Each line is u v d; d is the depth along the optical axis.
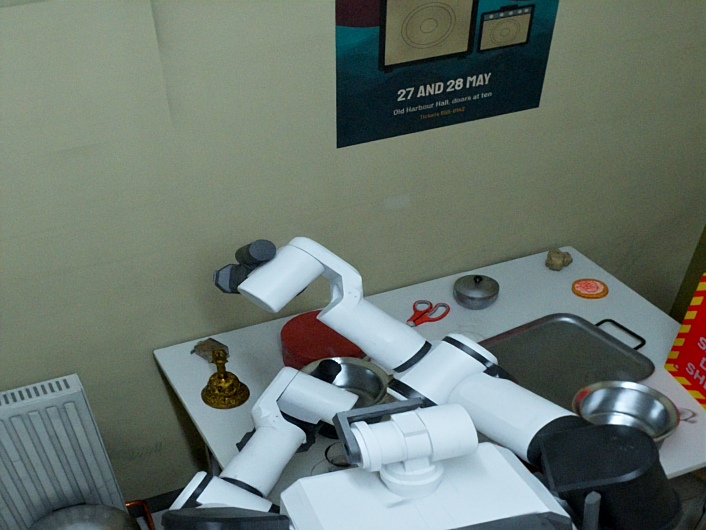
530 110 1.844
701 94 1.996
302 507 0.977
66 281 1.727
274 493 1.606
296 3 1.479
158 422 2.138
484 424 1.138
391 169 1.822
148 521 2.284
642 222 2.261
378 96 1.676
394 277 2.068
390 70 1.643
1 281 1.671
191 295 1.874
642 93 1.926
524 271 2.118
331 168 1.763
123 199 1.637
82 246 1.680
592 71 1.828
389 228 1.945
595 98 1.886
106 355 1.912
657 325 1.944
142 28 1.414
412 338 1.228
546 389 1.793
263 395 1.350
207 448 2.133
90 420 1.893
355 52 1.588
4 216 1.571
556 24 1.707
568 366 1.845
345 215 1.869
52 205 1.591
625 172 2.096
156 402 2.082
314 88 1.613
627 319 1.964
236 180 1.699
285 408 1.391
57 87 1.434
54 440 1.898
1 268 1.649
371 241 1.954
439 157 1.846
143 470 2.254
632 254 2.346
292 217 1.819
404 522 0.934
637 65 1.861
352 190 1.825
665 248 2.381
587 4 1.699
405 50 1.623
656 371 1.828
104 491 2.082
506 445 1.114
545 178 2.010
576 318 1.951
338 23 1.533
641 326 1.943
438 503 0.957
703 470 2.464
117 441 2.134
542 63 1.763
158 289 1.828
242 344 1.939
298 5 1.483
